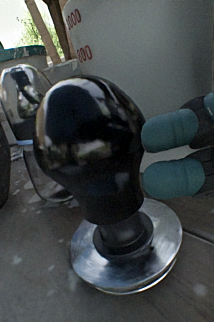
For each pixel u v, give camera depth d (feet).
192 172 0.200
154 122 0.210
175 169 0.202
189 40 0.474
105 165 0.248
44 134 0.254
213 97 0.203
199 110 0.211
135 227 0.359
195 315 0.291
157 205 0.440
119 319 0.310
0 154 0.613
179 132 0.207
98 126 0.239
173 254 0.330
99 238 0.393
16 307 0.376
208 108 0.204
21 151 1.087
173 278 0.340
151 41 0.455
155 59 0.471
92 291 0.359
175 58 0.477
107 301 0.337
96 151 0.240
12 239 0.544
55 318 0.339
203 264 0.347
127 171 0.277
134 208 0.326
